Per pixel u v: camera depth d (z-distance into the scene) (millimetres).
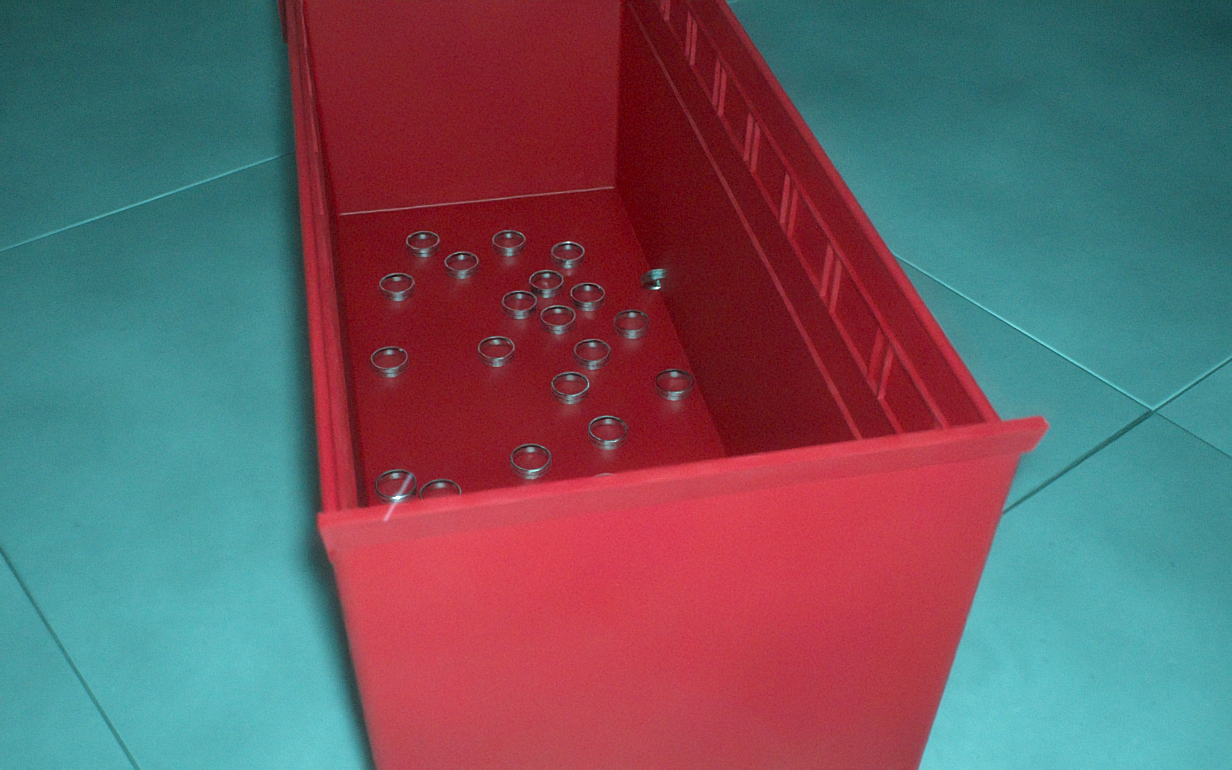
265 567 730
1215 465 802
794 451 414
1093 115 1129
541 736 482
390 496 758
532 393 838
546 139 986
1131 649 695
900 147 1084
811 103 1138
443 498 396
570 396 827
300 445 805
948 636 495
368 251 954
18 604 707
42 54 1185
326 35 902
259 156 1058
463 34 921
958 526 453
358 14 897
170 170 1040
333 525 387
